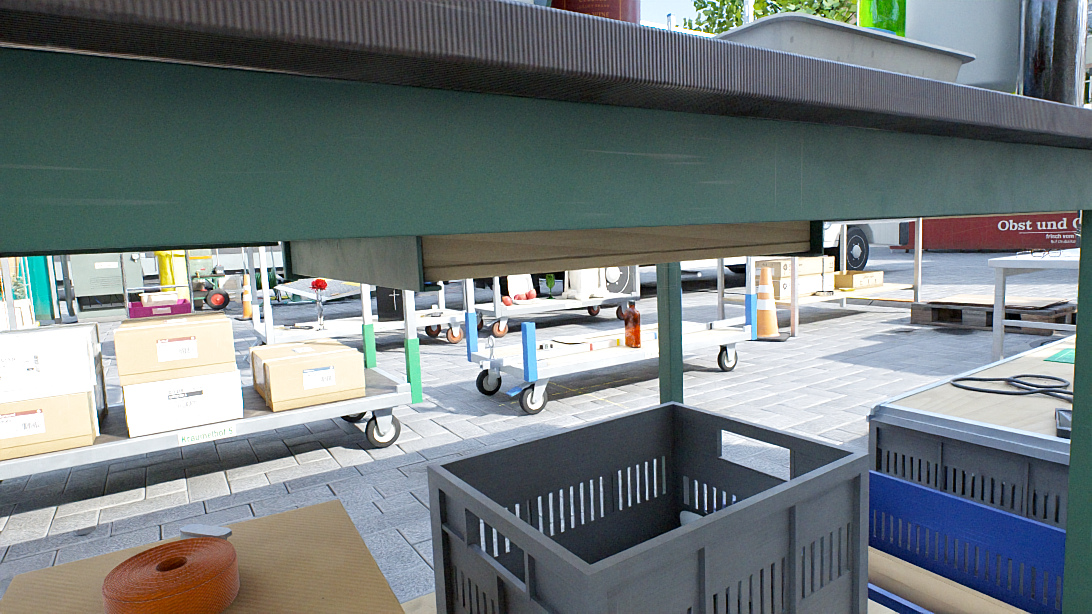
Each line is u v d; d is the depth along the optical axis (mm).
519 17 192
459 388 3060
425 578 1348
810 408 2471
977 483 1231
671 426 926
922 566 1192
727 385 2884
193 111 172
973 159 410
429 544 1500
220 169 176
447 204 214
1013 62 531
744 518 574
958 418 1217
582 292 4951
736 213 291
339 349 2230
